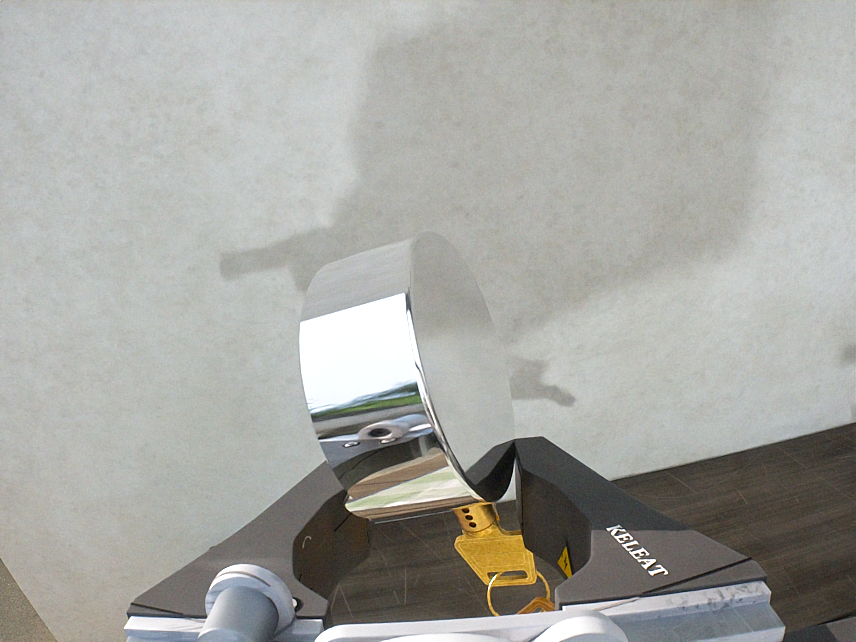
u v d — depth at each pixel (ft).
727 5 0.923
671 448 1.364
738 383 1.308
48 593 1.289
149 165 0.905
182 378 1.085
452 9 0.873
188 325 1.040
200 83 0.864
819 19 0.952
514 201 1.031
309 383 0.475
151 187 0.922
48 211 0.907
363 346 0.462
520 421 1.252
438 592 1.149
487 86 0.935
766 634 0.336
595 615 0.310
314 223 0.994
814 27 0.958
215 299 1.026
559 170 1.017
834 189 1.118
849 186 1.120
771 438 1.413
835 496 1.243
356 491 0.491
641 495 1.320
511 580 0.672
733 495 1.288
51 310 0.983
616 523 0.457
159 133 0.886
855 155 1.090
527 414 1.246
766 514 1.230
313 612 0.384
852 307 1.267
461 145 0.973
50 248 0.935
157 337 1.040
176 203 0.940
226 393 1.114
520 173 1.010
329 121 0.923
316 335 0.483
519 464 0.584
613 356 1.214
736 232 1.128
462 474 0.467
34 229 0.915
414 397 0.446
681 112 1.000
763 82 0.995
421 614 1.108
